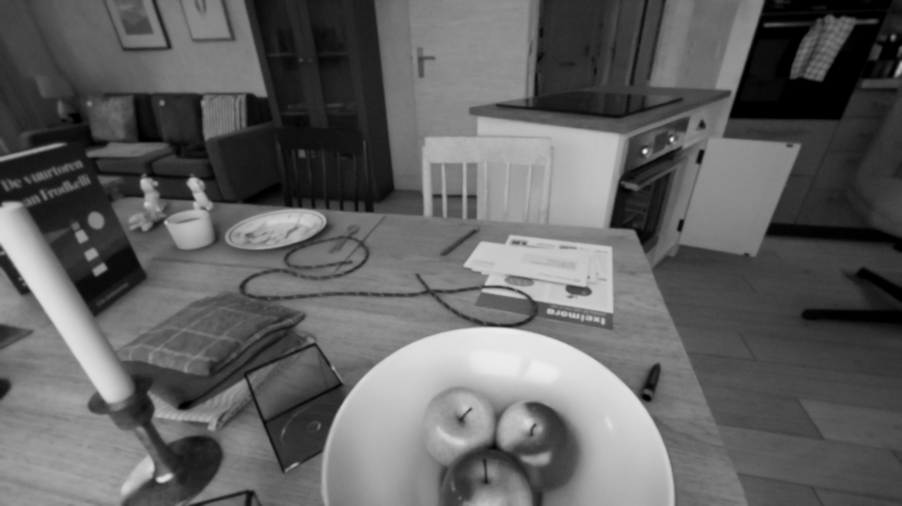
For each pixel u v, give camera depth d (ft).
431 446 1.117
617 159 4.162
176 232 2.594
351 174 10.225
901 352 5.135
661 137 4.751
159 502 1.161
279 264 2.466
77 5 10.938
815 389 4.627
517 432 1.097
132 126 10.935
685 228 7.119
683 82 8.270
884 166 5.695
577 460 1.066
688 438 1.334
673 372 1.601
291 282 2.290
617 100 5.131
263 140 10.017
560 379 1.330
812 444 4.002
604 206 4.397
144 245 2.779
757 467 3.800
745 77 6.921
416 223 3.018
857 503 3.486
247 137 9.499
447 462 1.111
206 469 1.252
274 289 2.223
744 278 6.823
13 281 2.188
